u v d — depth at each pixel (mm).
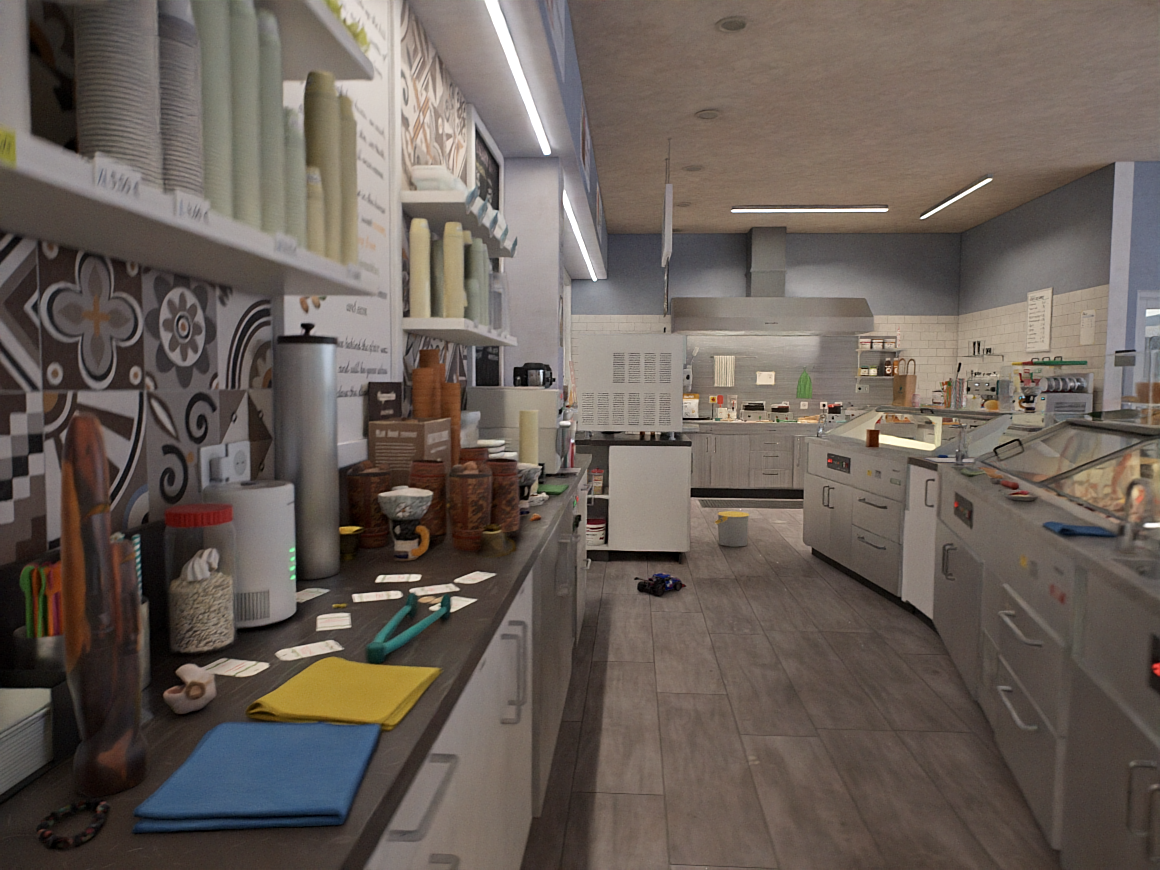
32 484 1020
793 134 5751
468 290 2824
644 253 9590
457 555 1850
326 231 1490
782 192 7482
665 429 5755
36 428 1026
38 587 910
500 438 3426
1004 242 8278
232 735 868
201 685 957
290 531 1329
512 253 3455
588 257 7956
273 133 1234
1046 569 2230
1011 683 2513
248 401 1591
